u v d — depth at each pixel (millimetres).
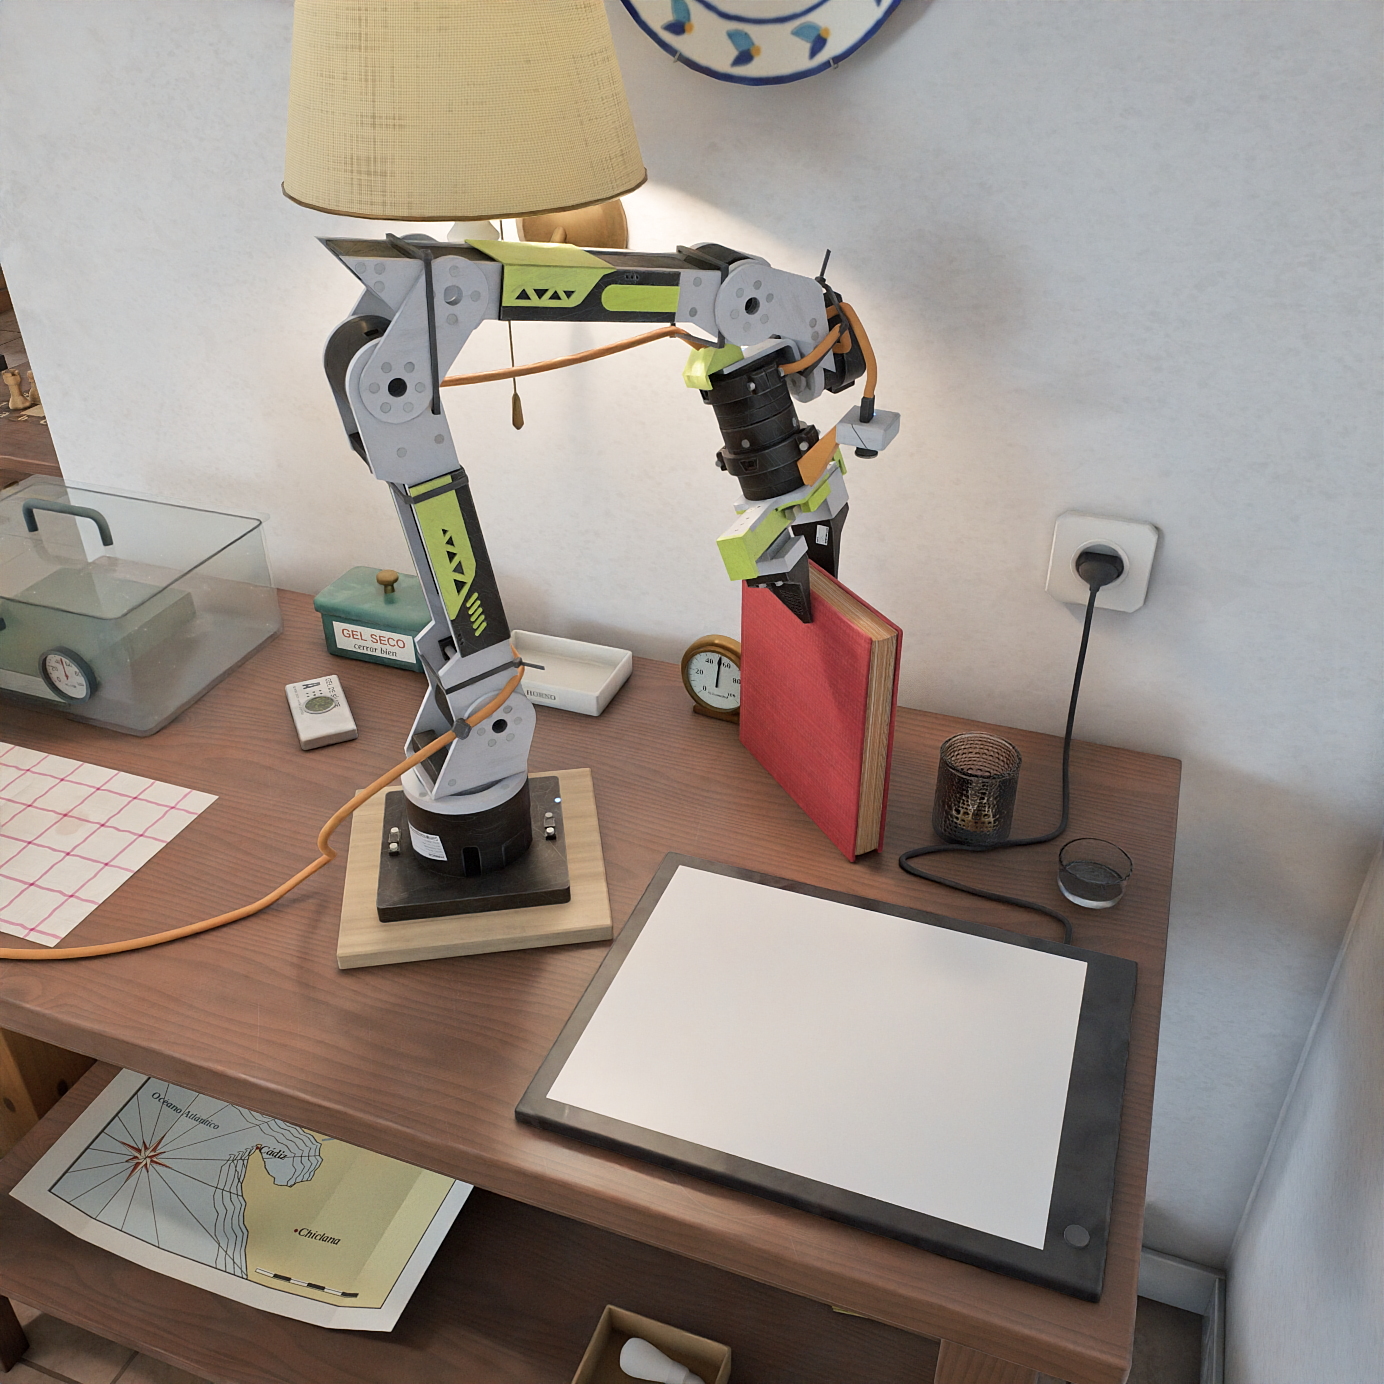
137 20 1147
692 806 1083
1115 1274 721
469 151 810
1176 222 937
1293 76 867
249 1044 867
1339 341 940
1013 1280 719
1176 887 1233
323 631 1335
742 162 1024
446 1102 825
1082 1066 831
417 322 751
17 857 1031
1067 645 1142
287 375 1291
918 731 1174
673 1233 760
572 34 825
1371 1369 882
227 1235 1367
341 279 1211
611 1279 1323
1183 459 1023
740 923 945
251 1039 870
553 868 970
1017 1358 705
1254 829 1171
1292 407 974
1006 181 963
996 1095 811
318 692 1210
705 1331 1275
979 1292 713
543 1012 889
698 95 1010
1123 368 1003
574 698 1194
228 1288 1316
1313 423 975
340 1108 822
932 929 938
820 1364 1247
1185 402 1000
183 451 1392
